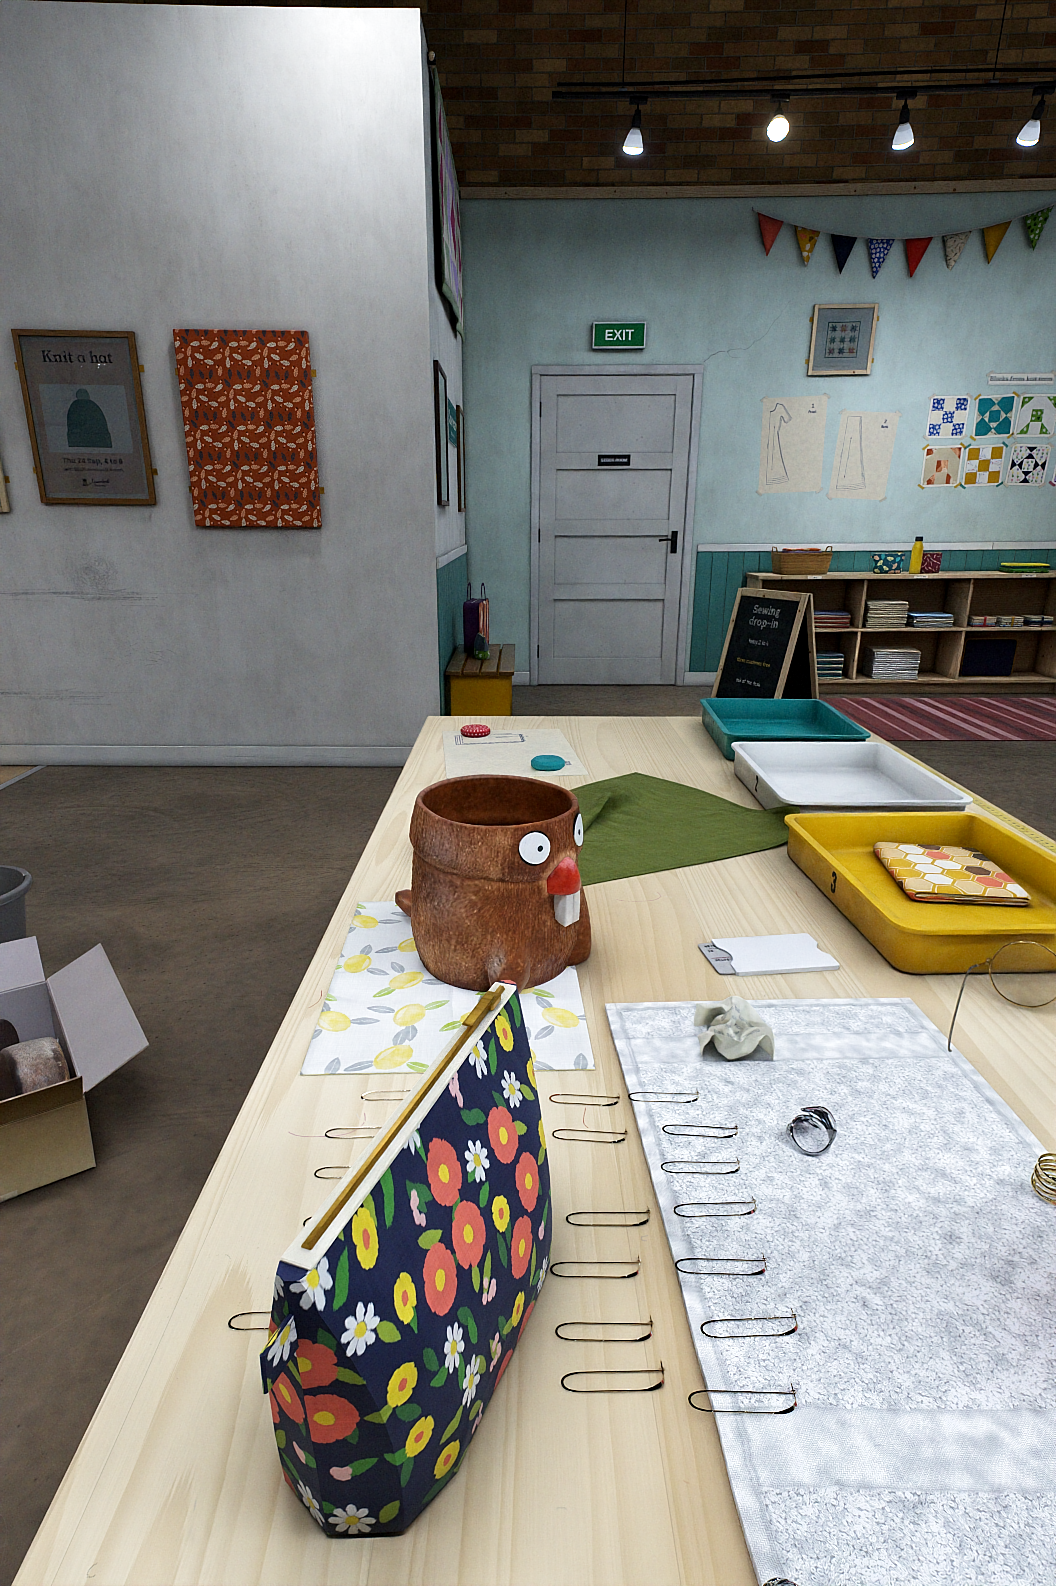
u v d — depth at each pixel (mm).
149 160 3575
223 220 3633
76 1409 1221
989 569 6179
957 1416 371
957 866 905
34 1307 1374
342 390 3818
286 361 3755
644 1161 516
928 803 1024
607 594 6251
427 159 3685
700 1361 393
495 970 675
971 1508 338
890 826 982
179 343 3739
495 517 6095
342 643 4148
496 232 5582
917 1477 348
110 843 3297
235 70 3484
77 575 4062
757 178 5492
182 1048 2025
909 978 722
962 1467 352
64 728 4282
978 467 5983
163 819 3559
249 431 3839
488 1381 368
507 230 5578
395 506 3960
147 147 3562
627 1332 410
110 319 3745
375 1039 634
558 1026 650
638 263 5629
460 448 5346
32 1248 1482
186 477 3930
